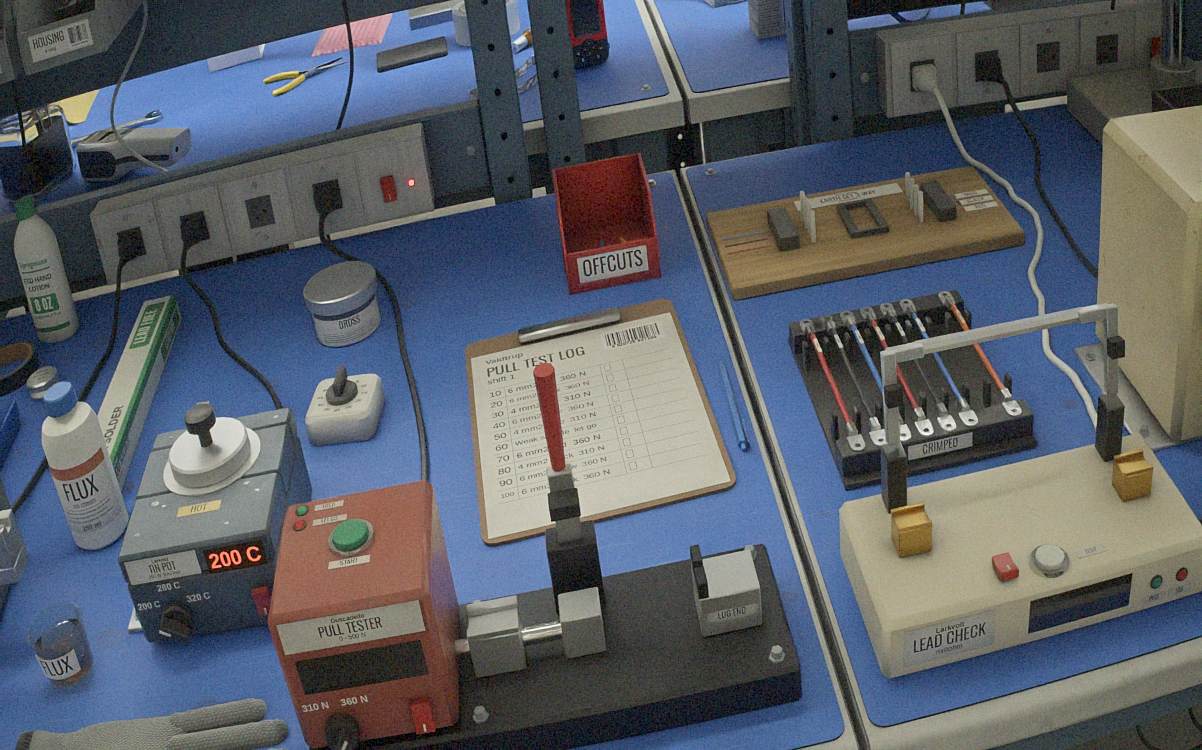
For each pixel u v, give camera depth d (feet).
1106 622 2.924
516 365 4.243
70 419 3.606
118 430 4.104
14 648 3.407
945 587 2.874
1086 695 2.789
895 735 2.781
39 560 3.744
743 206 4.973
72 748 3.003
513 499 3.660
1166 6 4.846
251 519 3.266
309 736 2.802
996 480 3.149
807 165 5.197
